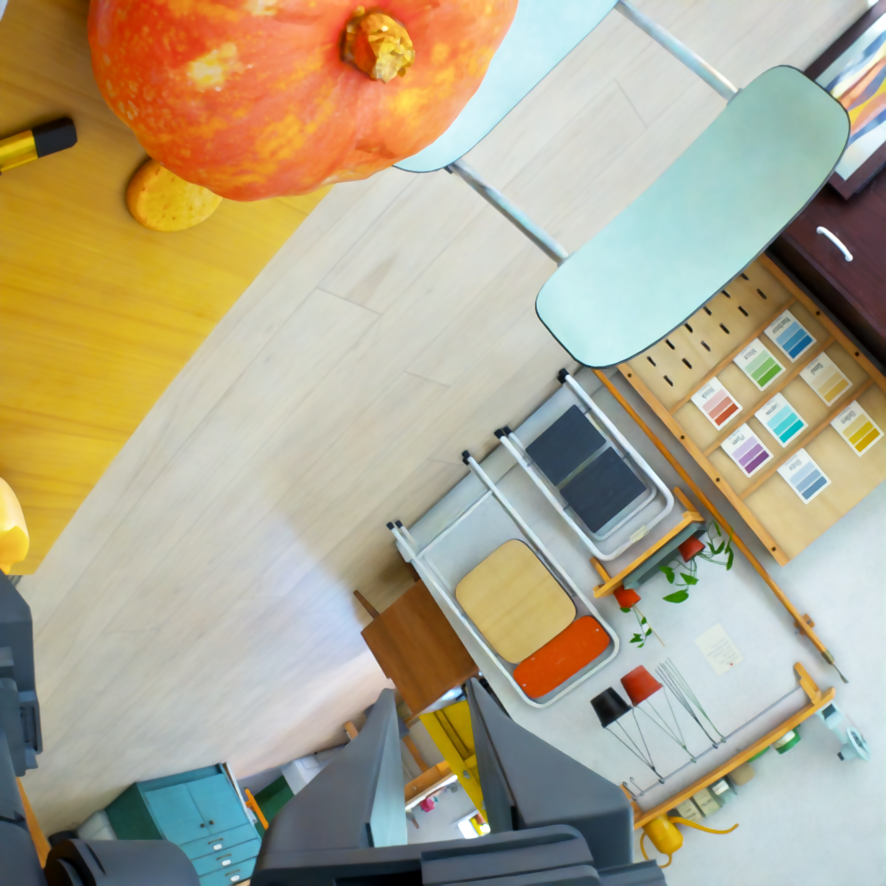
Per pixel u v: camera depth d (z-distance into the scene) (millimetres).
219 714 3564
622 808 128
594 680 2528
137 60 220
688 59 752
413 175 1511
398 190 1522
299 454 2110
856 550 2149
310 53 238
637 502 2541
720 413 2344
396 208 1562
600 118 1675
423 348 2041
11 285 345
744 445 2289
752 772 2148
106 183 336
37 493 477
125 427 482
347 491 2446
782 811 2128
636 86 1646
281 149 266
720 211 724
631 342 739
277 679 3602
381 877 121
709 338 2396
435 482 2774
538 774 145
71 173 320
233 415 1803
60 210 331
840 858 1993
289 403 1896
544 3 742
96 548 1895
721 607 2345
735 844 2183
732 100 708
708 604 2369
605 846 127
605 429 2569
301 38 230
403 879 121
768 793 2163
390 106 273
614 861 128
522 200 1769
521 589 2613
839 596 2156
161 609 2366
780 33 1746
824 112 646
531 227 824
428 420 2374
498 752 157
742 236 711
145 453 1719
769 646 2246
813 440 2185
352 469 2349
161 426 1679
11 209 313
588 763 2491
